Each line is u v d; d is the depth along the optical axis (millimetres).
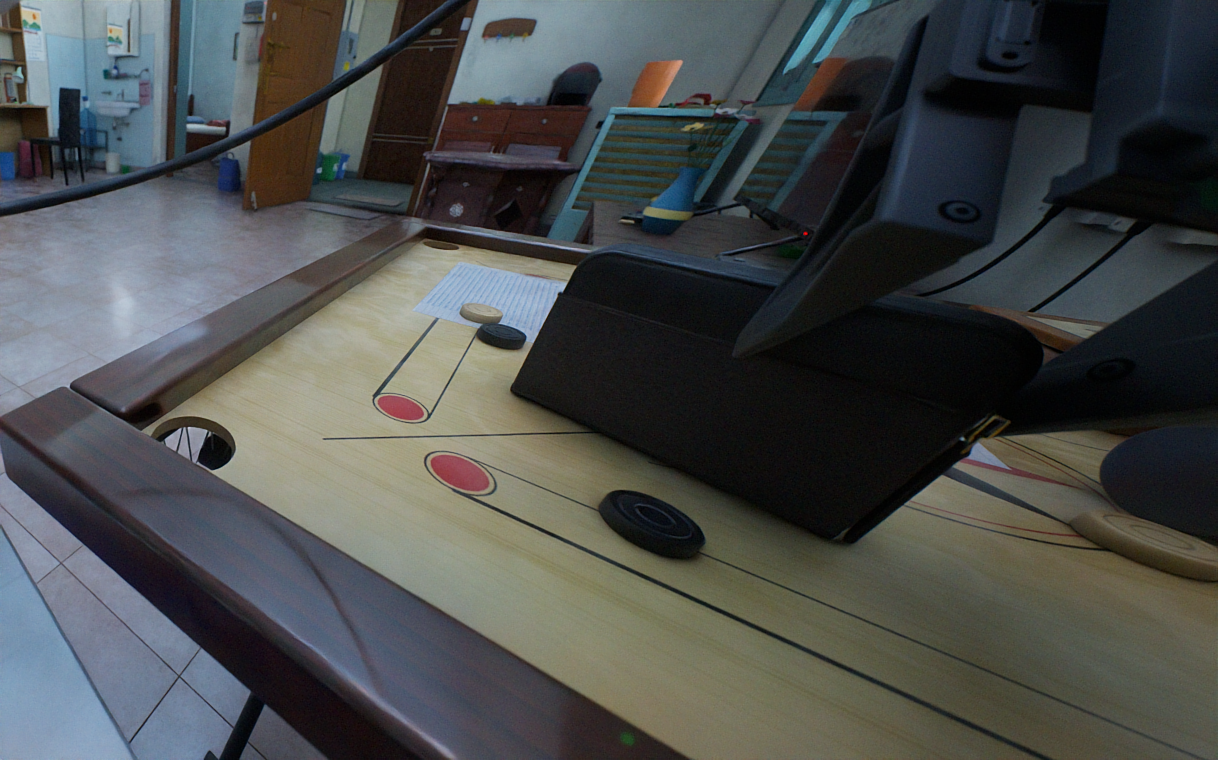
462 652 126
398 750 111
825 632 154
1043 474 230
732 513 200
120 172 6007
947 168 128
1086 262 586
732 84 2663
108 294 2130
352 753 124
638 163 2155
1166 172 102
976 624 158
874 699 136
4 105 4656
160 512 166
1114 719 133
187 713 667
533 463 224
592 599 161
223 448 261
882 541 189
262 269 2544
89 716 145
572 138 2919
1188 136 99
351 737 122
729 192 1955
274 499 198
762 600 163
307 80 3851
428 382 290
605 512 193
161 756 622
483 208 1828
